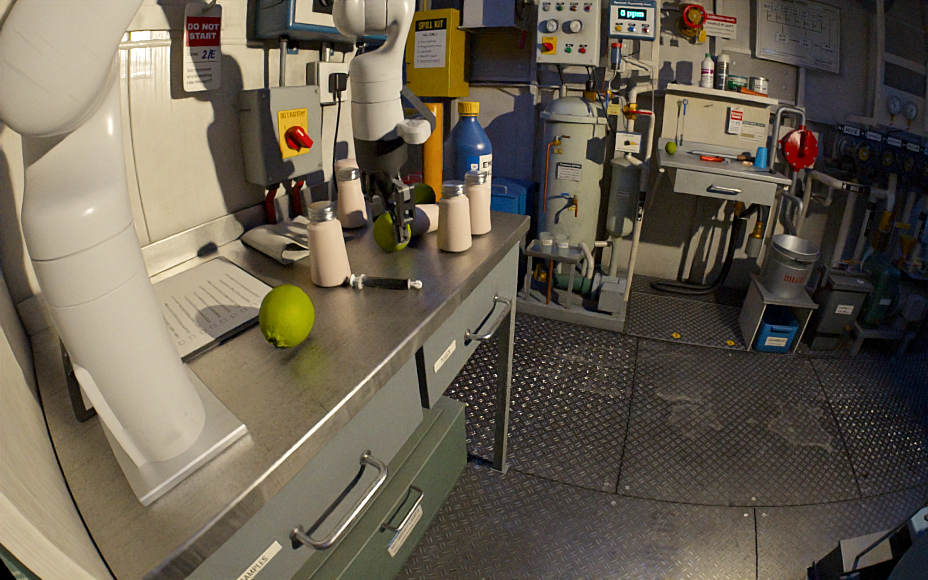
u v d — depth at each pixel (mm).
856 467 729
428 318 414
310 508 239
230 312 362
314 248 437
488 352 1621
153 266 408
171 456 158
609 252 2429
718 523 732
